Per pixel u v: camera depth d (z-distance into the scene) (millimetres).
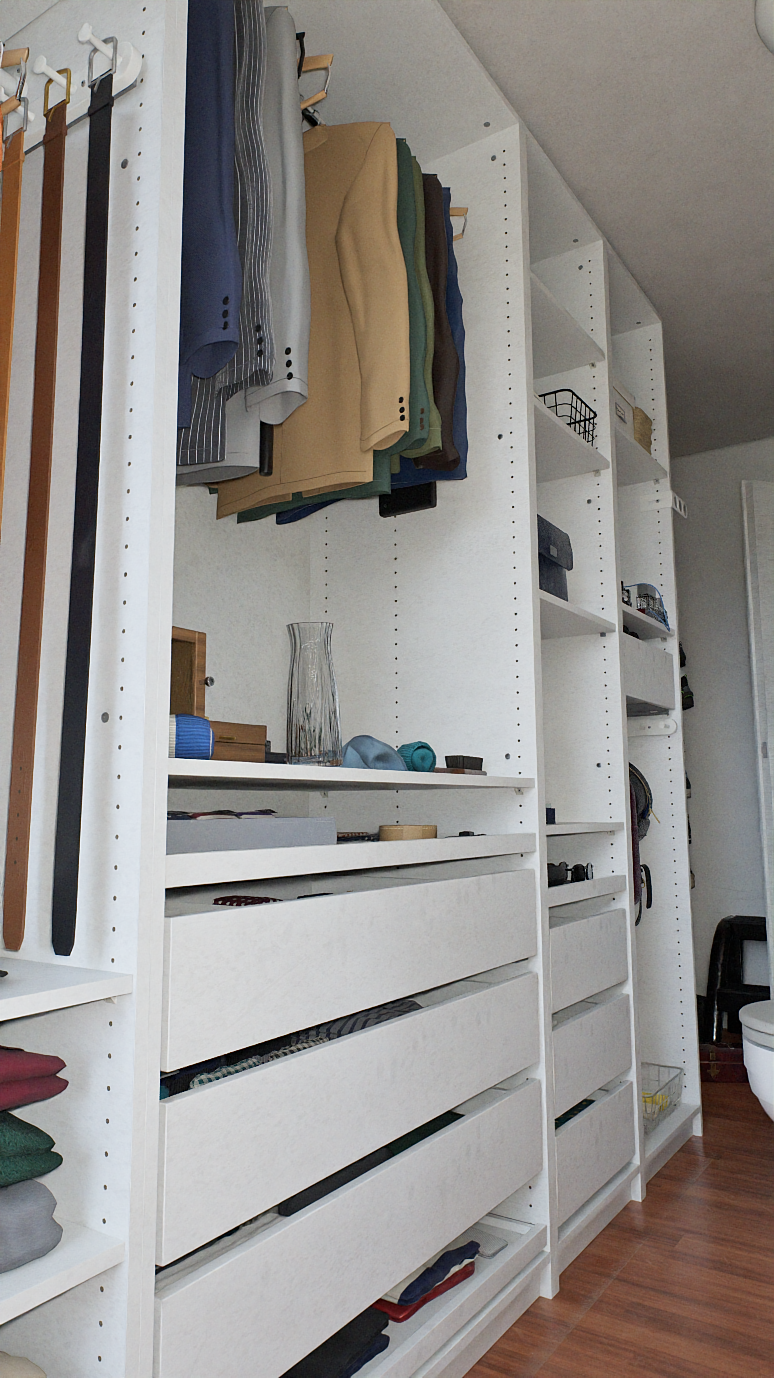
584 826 2005
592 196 2360
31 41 1260
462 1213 1459
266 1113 1105
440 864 1909
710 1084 2981
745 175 2285
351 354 1651
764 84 1997
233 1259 1042
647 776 2701
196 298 1202
